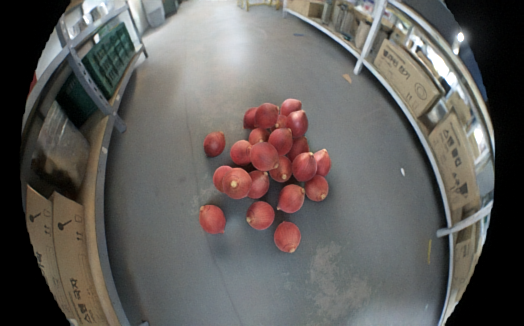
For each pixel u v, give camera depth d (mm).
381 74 544
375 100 640
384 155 499
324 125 549
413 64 345
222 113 569
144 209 415
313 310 298
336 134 533
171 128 546
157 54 877
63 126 176
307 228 403
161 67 765
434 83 325
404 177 457
